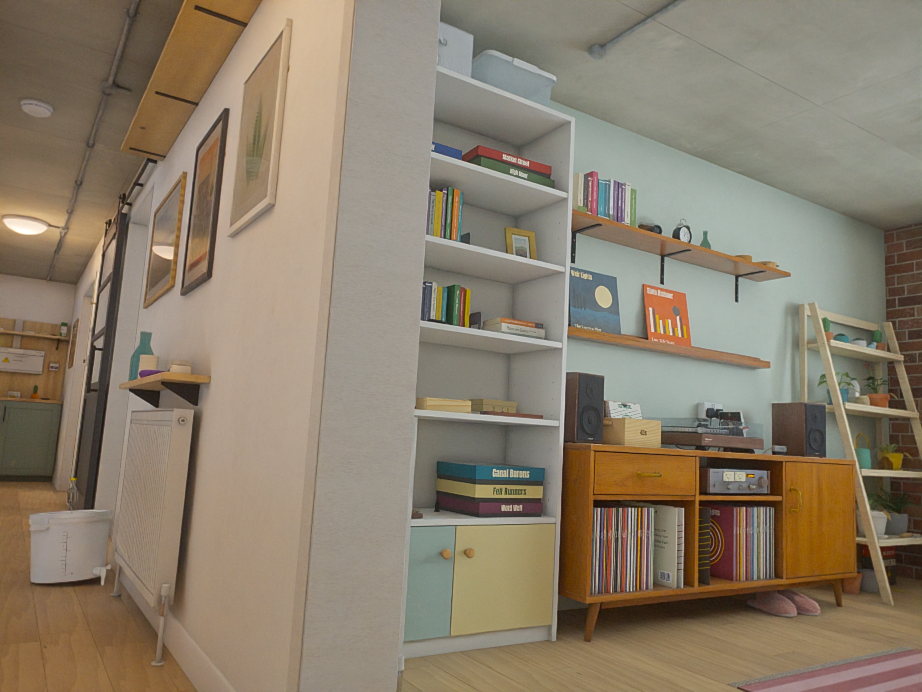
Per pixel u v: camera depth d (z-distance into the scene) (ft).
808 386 13.899
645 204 11.786
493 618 8.047
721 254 11.724
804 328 13.649
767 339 13.303
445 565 7.766
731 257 11.861
